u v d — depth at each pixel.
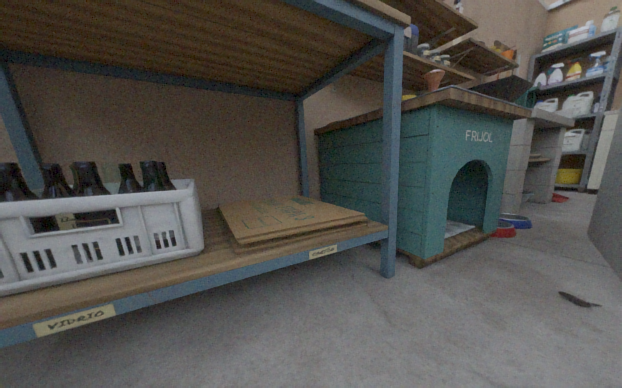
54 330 0.258
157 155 0.722
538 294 0.506
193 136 0.765
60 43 0.487
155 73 0.647
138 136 0.688
